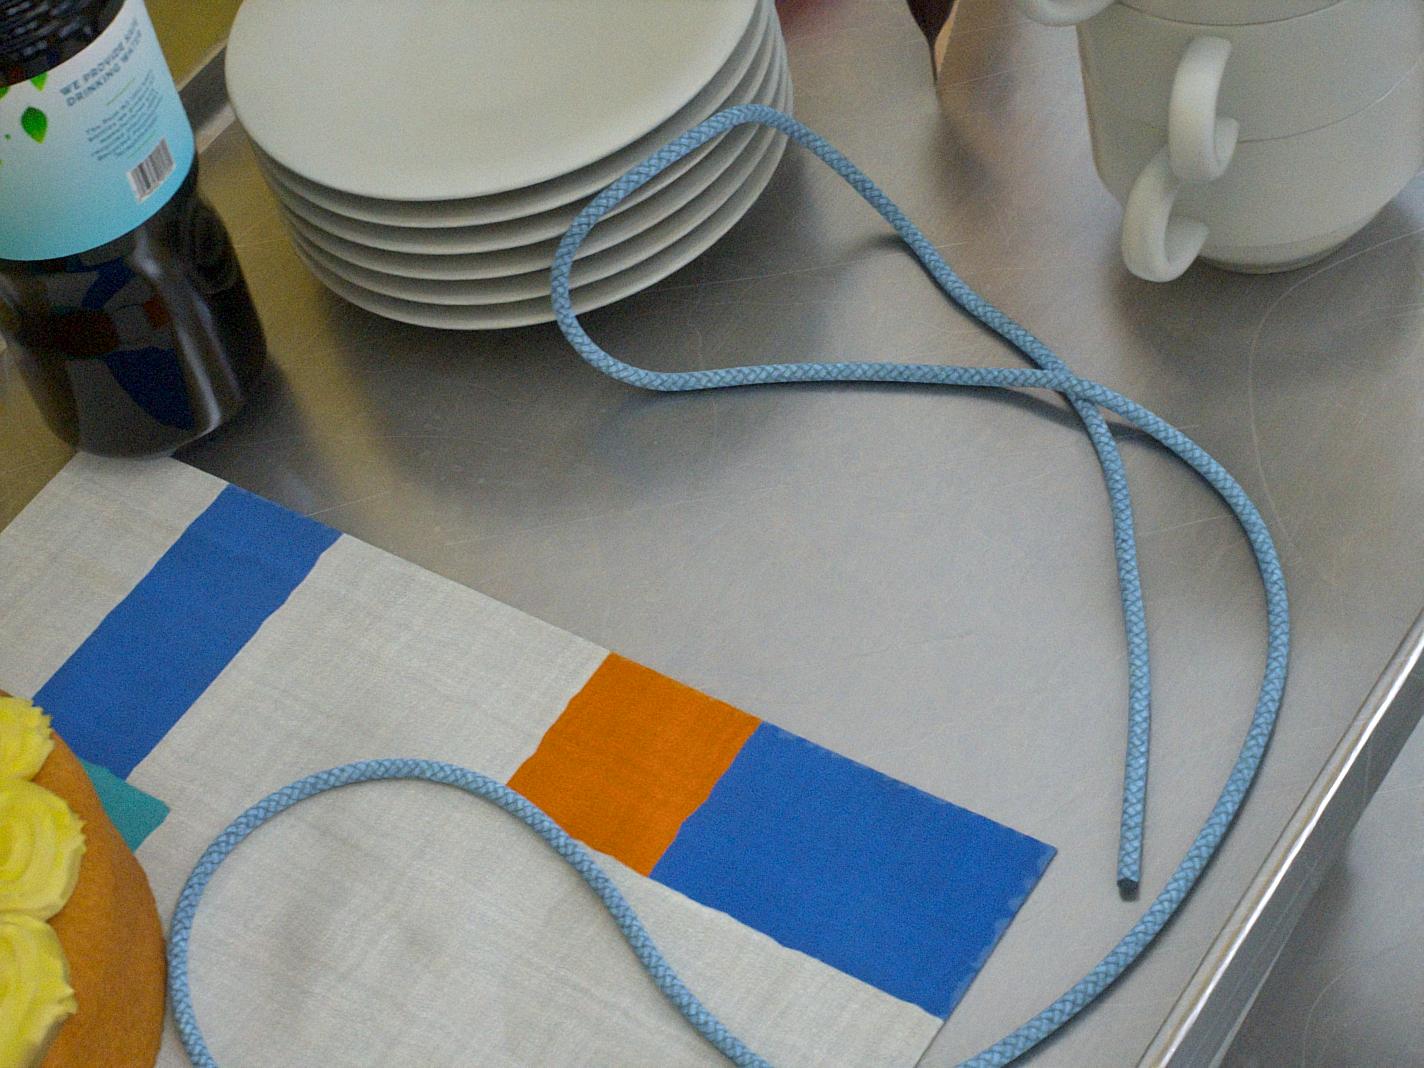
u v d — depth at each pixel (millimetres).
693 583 694
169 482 750
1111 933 607
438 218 714
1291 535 668
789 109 771
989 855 625
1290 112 662
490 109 740
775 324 746
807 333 741
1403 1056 932
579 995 622
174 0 939
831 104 798
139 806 680
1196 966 598
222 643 709
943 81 795
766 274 759
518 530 716
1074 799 631
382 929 643
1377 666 639
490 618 697
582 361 751
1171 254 685
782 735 657
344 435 750
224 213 818
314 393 763
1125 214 670
